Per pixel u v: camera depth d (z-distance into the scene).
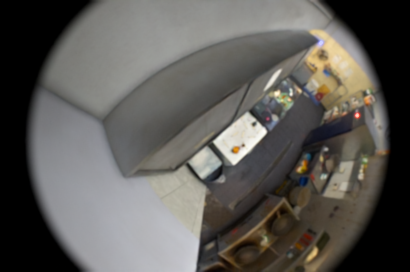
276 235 1.217
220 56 0.405
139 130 0.326
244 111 0.888
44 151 0.065
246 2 0.243
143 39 0.224
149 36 0.228
